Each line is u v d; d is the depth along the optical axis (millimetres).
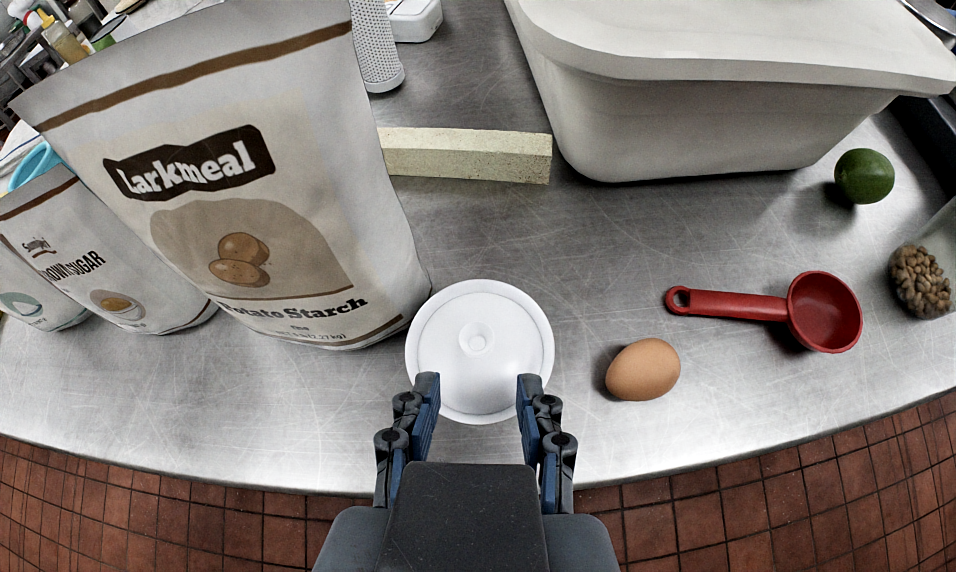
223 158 140
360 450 277
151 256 260
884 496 821
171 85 120
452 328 254
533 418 167
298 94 125
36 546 962
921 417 898
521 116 415
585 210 352
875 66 169
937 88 173
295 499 1064
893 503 802
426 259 345
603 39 184
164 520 1037
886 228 308
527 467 86
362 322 258
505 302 265
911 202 318
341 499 1059
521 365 242
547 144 339
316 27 112
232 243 179
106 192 155
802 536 835
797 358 267
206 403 303
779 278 301
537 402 179
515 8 227
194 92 121
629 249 330
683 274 314
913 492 796
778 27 195
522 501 74
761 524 880
